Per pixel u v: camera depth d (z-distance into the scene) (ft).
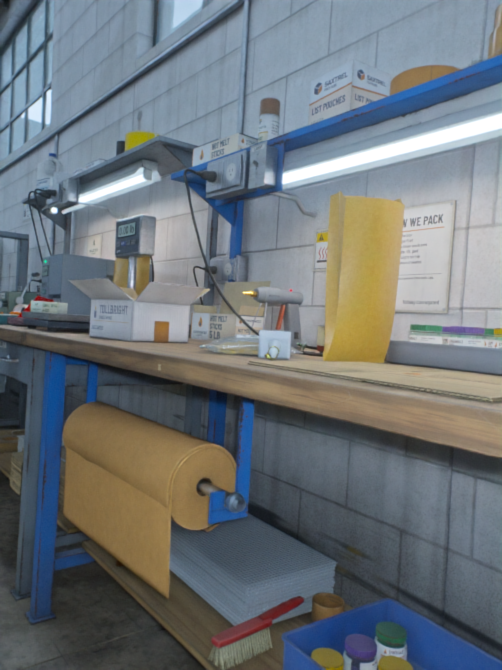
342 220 3.742
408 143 4.229
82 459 4.955
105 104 10.822
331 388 2.305
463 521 4.605
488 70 3.452
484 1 4.631
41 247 13.730
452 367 3.636
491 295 4.472
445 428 1.884
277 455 6.469
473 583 4.526
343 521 5.634
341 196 3.779
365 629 4.299
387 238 3.730
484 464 4.475
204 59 8.017
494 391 2.168
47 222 13.419
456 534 4.651
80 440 4.942
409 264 5.080
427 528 4.868
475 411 1.801
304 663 3.647
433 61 4.985
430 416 1.931
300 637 3.920
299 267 6.275
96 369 5.773
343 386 2.257
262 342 3.691
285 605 4.488
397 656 4.036
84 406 5.329
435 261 4.868
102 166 8.174
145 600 4.914
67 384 6.509
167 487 3.705
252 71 7.100
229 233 7.387
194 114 8.191
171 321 5.151
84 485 4.871
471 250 4.622
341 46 5.881
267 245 6.743
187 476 3.792
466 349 3.565
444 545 4.738
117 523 4.323
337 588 5.673
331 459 5.790
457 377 2.783
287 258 6.443
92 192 9.401
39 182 11.336
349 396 2.226
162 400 8.681
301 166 4.930
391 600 4.429
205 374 3.064
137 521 4.060
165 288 4.868
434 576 4.804
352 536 5.535
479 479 4.505
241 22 7.324
